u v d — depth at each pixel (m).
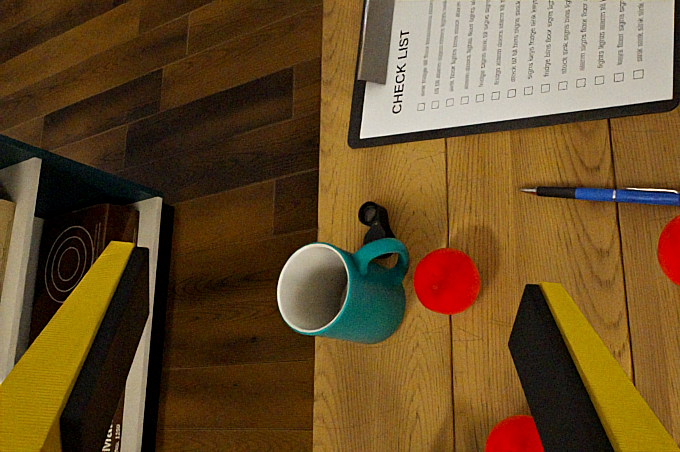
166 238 2.088
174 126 2.222
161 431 1.947
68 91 2.625
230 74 2.128
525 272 0.610
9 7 3.052
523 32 0.660
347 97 0.770
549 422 0.088
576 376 0.085
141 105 2.347
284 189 1.895
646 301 0.549
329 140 0.770
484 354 0.613
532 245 0.612
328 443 0.682
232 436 1.801
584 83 0.614
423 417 0.632
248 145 2.013
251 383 1.805
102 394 0.078
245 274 1.904
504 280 0.619
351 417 0.675
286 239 1.850
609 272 0.569
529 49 0.652
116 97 2.439
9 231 1.719
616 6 0.613
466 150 0.670
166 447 1.923
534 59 0.647
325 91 0.790
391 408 0.653
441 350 0.637
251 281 1.886
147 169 2.250
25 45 2.893
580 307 0.576
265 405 1.763
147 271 0.097
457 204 0.663
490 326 0.616
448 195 0.670
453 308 0.606
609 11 0.616
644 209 0.565
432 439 0.623
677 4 0.585
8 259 1.706
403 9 0.748
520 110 0.643
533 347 0.096
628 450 0.074
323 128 0.779
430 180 0.685
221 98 2.126
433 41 0.716
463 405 0.614
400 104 0.721
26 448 0.064
